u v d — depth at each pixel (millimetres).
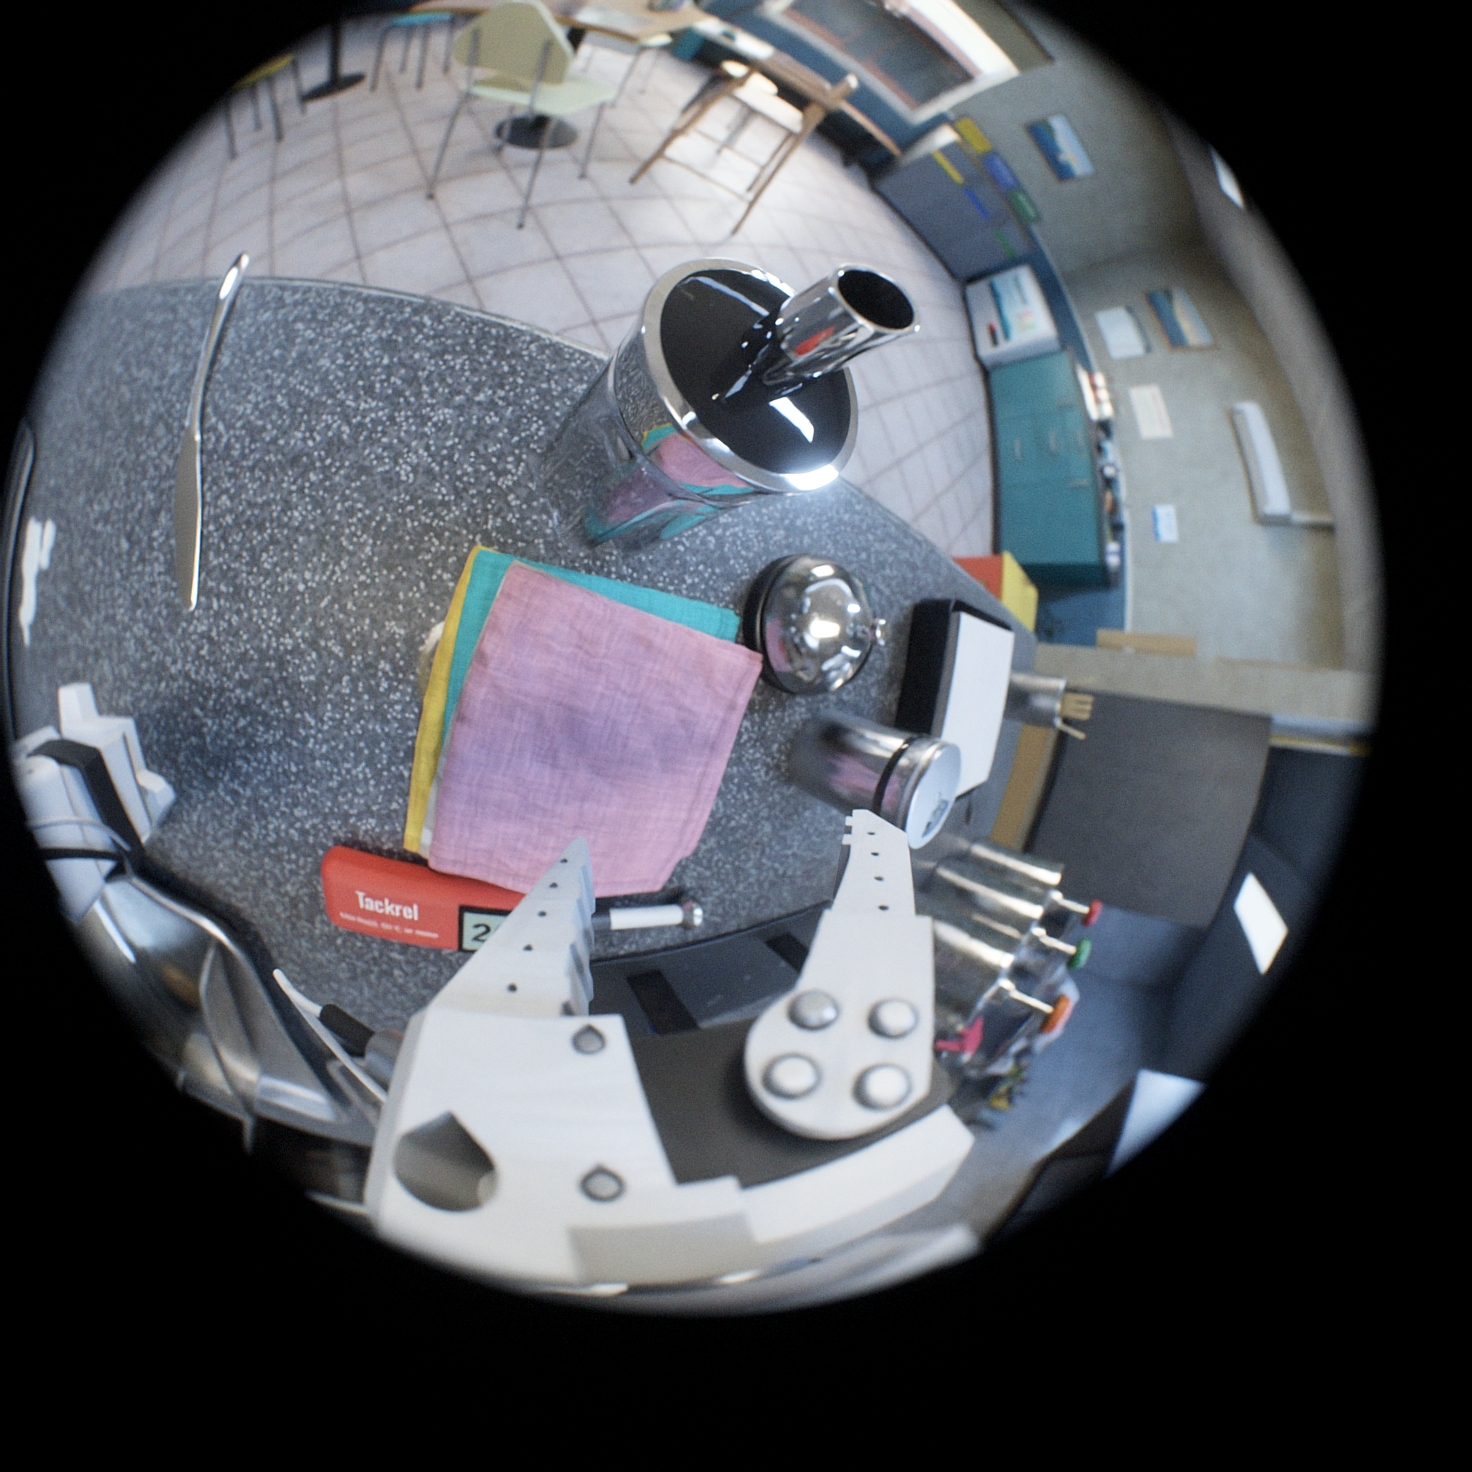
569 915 60
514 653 143
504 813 146
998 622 346
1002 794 530
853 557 263
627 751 172
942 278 2270
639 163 969
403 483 135
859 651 195
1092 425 1630
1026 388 2053
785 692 223
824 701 256
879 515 277
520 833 149
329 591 121
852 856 75
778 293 76
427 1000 129
